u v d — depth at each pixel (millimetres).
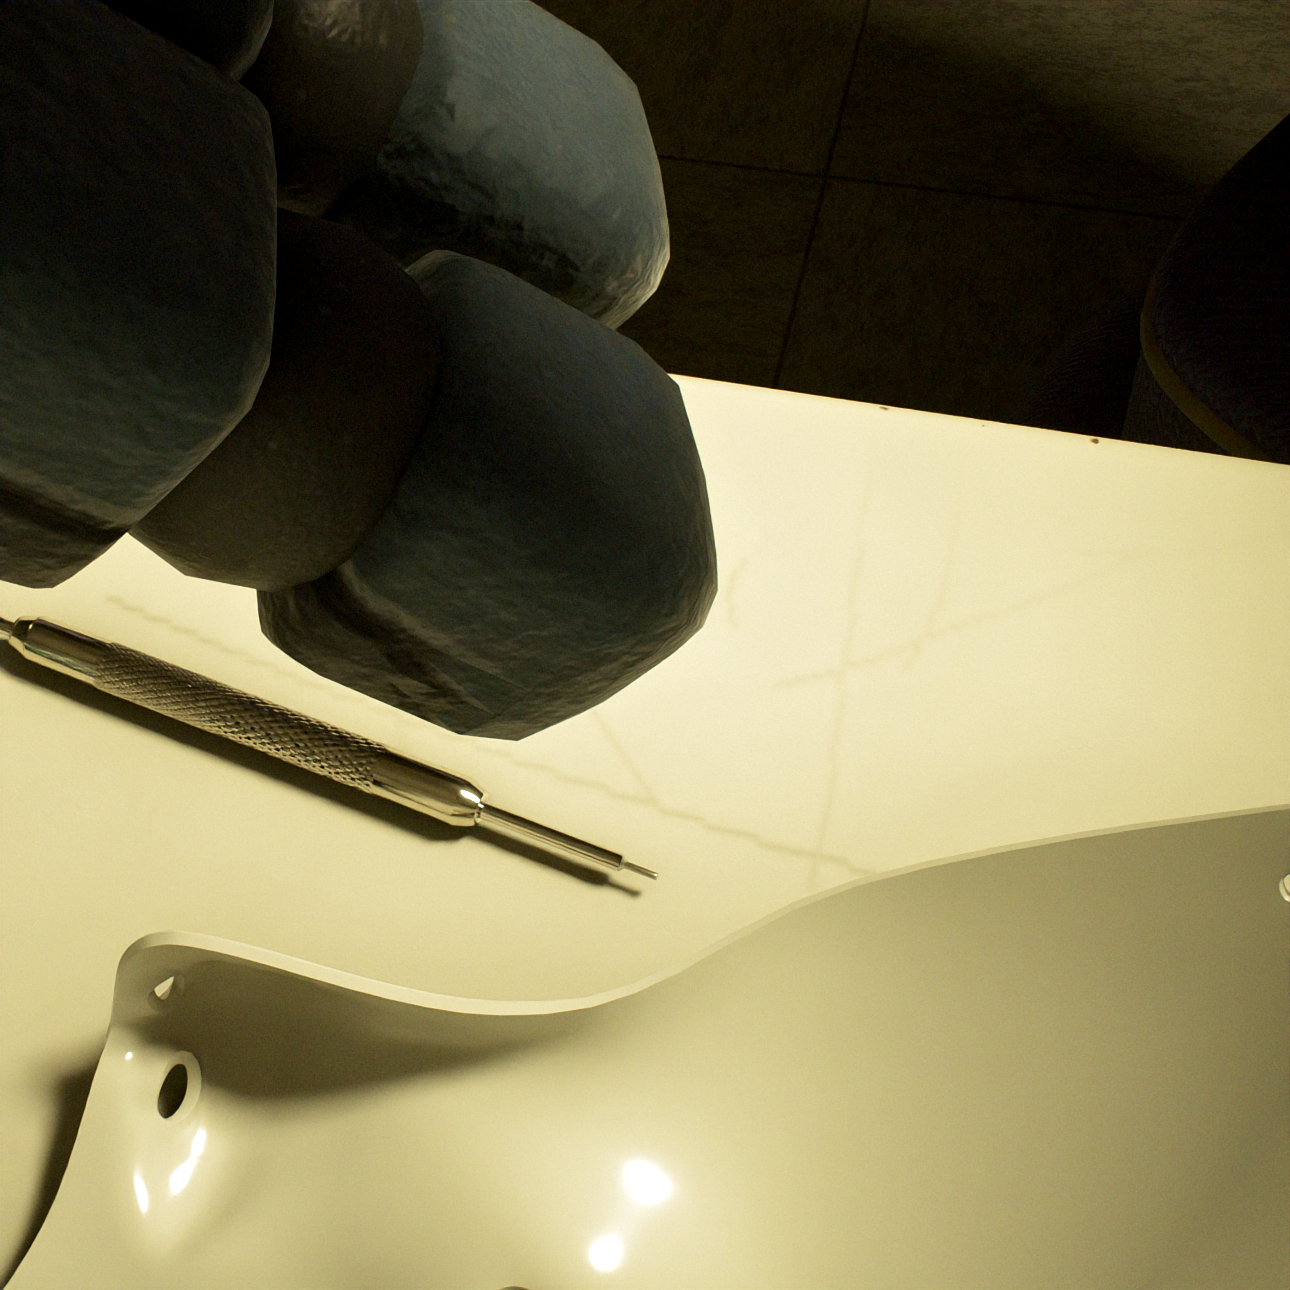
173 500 85
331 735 271
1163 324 830
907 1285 227
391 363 85
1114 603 268
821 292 1393
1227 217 834
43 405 78
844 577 276
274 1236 240
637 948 258
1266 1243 213
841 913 225
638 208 103
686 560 90
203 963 253
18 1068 264
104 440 79
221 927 268
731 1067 230
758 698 270
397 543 87
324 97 96
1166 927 214
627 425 92
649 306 1409
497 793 270
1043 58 1448
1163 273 836
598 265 102
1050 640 267
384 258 88
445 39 100
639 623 90
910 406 1344
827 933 226
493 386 88
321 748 270
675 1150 230
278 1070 256
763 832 262
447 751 274
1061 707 263
